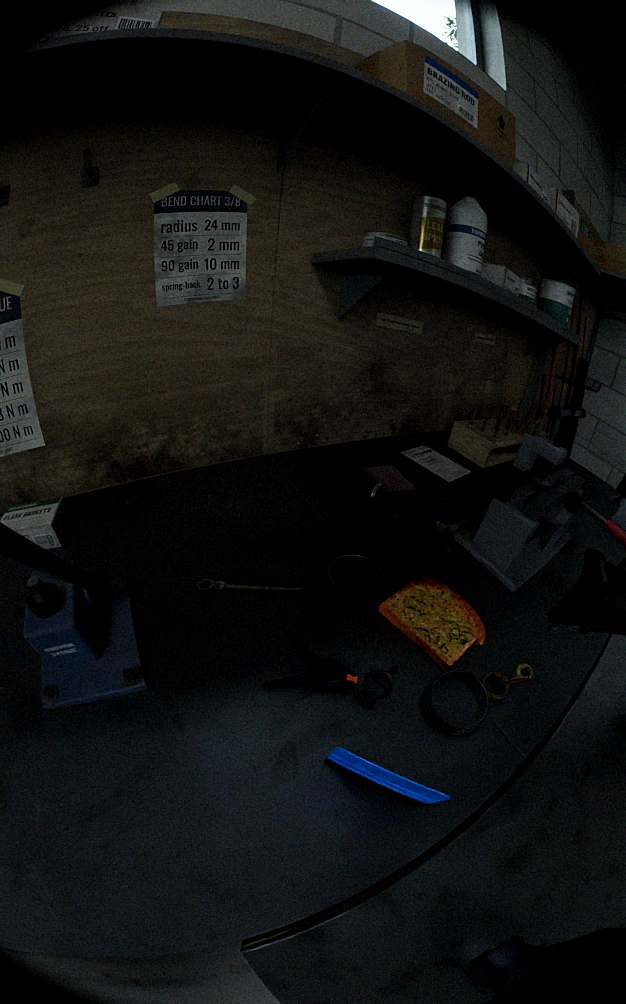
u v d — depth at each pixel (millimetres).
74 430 453
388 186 406
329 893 128
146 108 170
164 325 433
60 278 304
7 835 99
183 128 224
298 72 133
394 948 78
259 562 433
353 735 254
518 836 153
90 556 406
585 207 588
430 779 213
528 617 369
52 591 243
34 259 262
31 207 206
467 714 266
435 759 230
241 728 254
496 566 435
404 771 222
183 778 205
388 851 159
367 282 457
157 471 579
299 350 570
